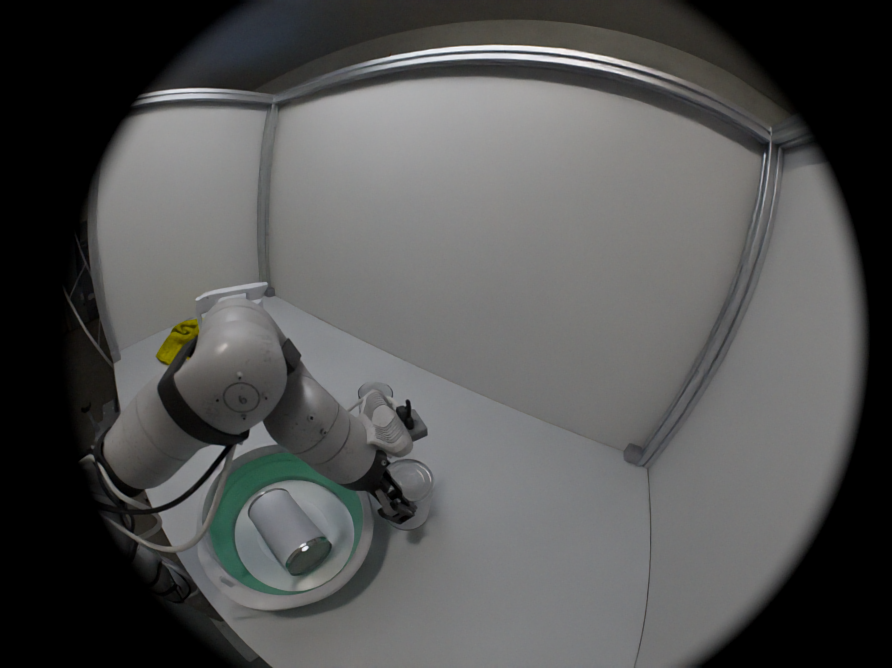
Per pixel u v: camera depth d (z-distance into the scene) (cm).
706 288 44.4
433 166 60.2
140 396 11.1
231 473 32.7
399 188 66.0
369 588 29.9
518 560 38.1
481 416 70.3
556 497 51.1
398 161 63.2
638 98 36.2
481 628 26.9
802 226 20.7
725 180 34.6
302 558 26.1
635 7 46.9
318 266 88.9
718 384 42.8
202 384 11.9
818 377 15.9
